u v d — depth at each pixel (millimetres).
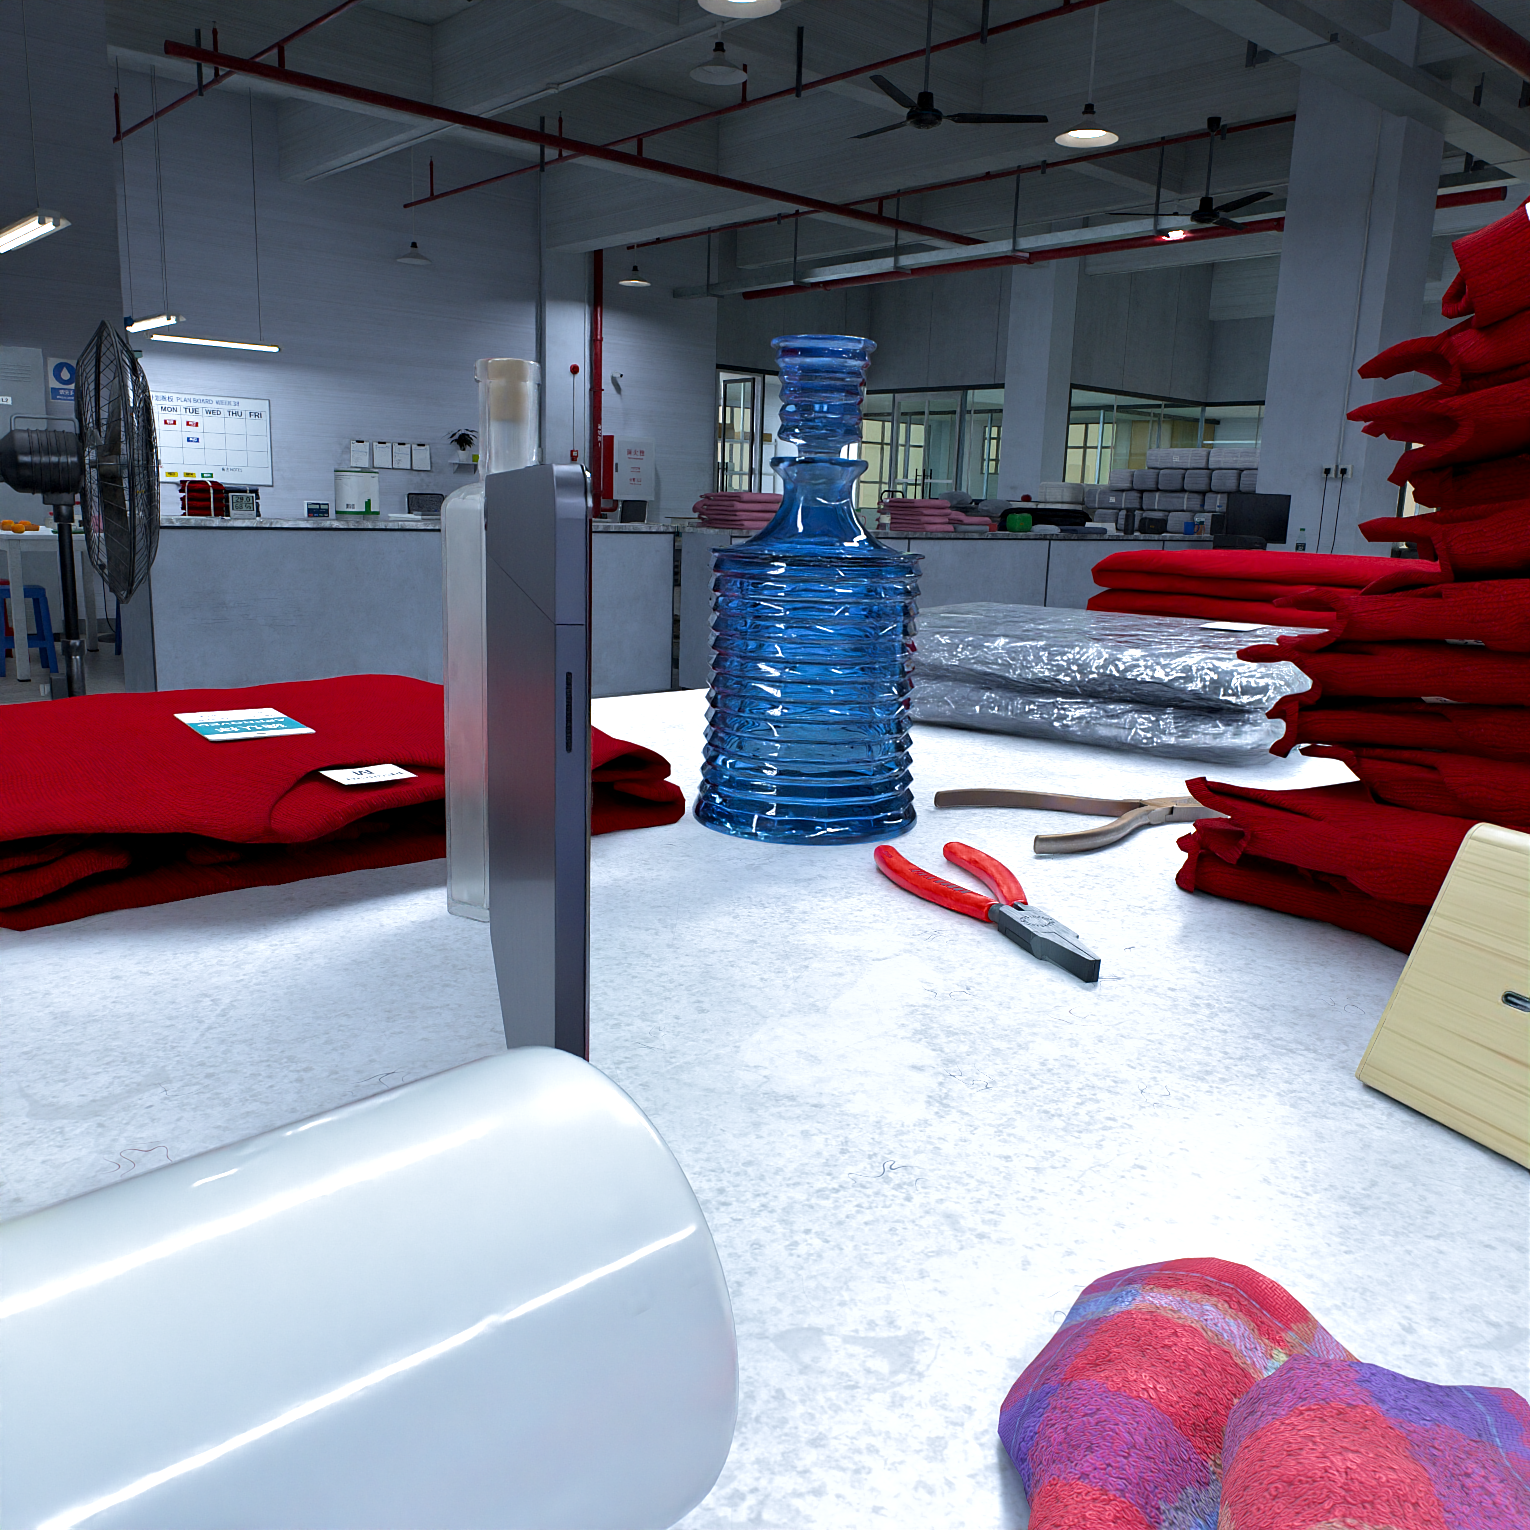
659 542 6728
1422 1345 265
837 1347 258
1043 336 17019
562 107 11890
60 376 8460
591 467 16645
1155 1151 342
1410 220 8523
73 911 486
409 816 637
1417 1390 203
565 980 233
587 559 219
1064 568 8342
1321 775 846
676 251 16939
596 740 659
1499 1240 305
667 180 12906
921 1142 342
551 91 9978
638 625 6730
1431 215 8710
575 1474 167
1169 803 709
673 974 455
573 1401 167
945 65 10334
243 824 485
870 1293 276
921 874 553
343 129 12346
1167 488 14796
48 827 466
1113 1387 220
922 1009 432
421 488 15153
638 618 6722
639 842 626
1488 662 475
